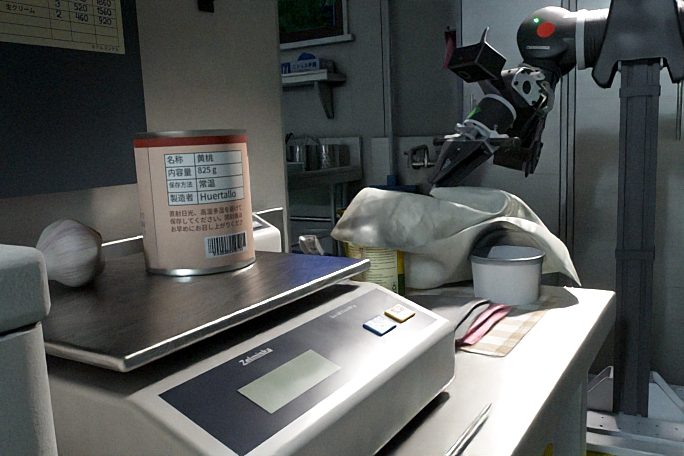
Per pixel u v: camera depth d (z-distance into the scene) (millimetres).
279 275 503
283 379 376
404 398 440
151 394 333
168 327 375
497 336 655
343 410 369
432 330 494
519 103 880
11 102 662
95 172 755
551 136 1940
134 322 389
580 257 1950
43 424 220
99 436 342
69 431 357
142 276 522
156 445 316
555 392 521
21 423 212
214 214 514
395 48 2714
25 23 671
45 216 740
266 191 1098
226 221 521
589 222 1920
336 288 540
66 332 374
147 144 507
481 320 673
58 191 714
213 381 357
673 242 1804
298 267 530
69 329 380
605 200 1885
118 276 527
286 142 2993
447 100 2624
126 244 803
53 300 454
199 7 935
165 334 362
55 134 707
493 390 523
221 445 311
